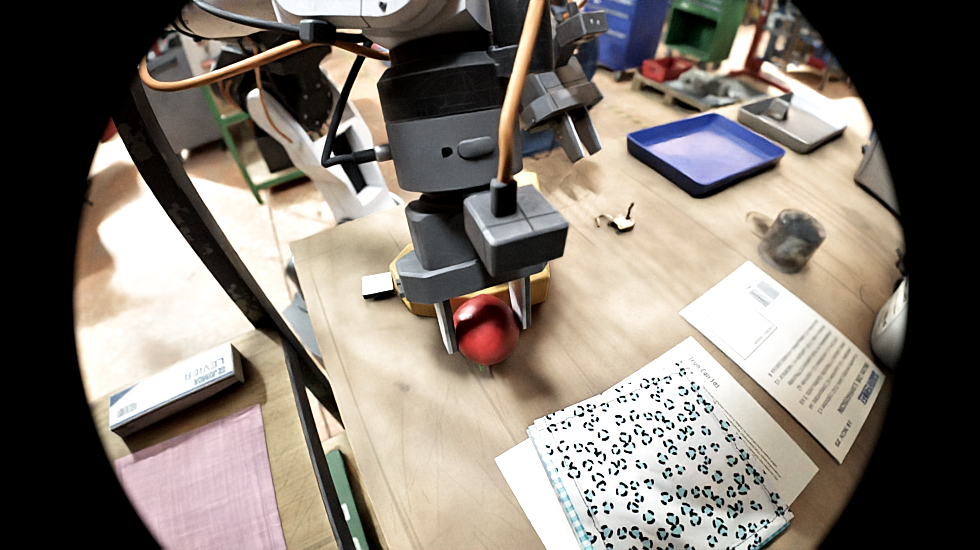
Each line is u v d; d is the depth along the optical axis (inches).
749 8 230.63
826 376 12.96
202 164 93.05
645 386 12.92
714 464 11.05
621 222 18.51
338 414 25.66
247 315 16.10
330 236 18.50
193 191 11.15
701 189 20.03
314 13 6.76
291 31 6.84
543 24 7.26
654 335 14.51
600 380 13.26
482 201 7.39
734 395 12.72
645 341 14.33
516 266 7.12
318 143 27.45
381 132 100.70
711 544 9.52
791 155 24.70
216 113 62.62
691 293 15.94
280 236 72.08
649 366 13.59
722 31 125.99
